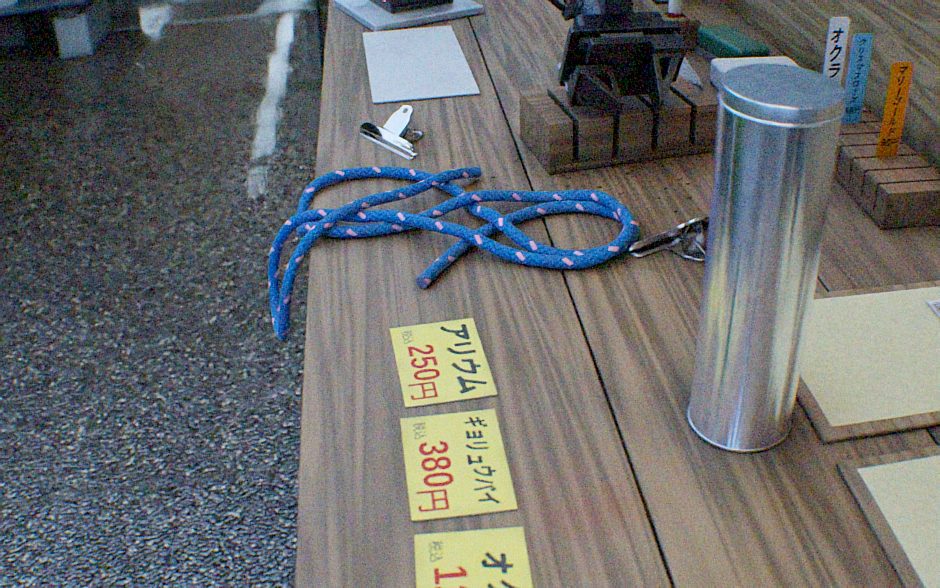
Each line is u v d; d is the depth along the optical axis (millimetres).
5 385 2061
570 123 889
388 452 594
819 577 493
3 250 2593
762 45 1121
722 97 495
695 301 724
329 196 889
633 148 920
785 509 538
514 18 1338
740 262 519
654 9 1227
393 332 700
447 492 561
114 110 3464
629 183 893
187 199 2808
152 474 1816
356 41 1274
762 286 520
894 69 802
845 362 645
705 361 569
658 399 629
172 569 1609
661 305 721
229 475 1813
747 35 1261
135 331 2233
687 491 556
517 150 972
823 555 506
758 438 575
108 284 2417
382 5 1357
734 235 515
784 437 587
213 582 1585
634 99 932
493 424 612
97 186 2915
